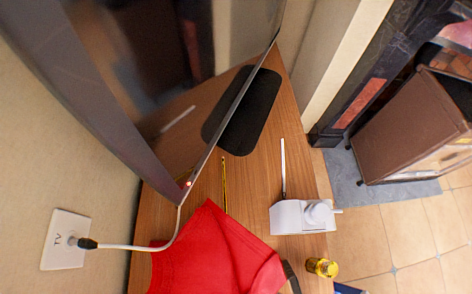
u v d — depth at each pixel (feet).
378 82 2.248
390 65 1.979
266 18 1.276
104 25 0.263
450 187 3.379
